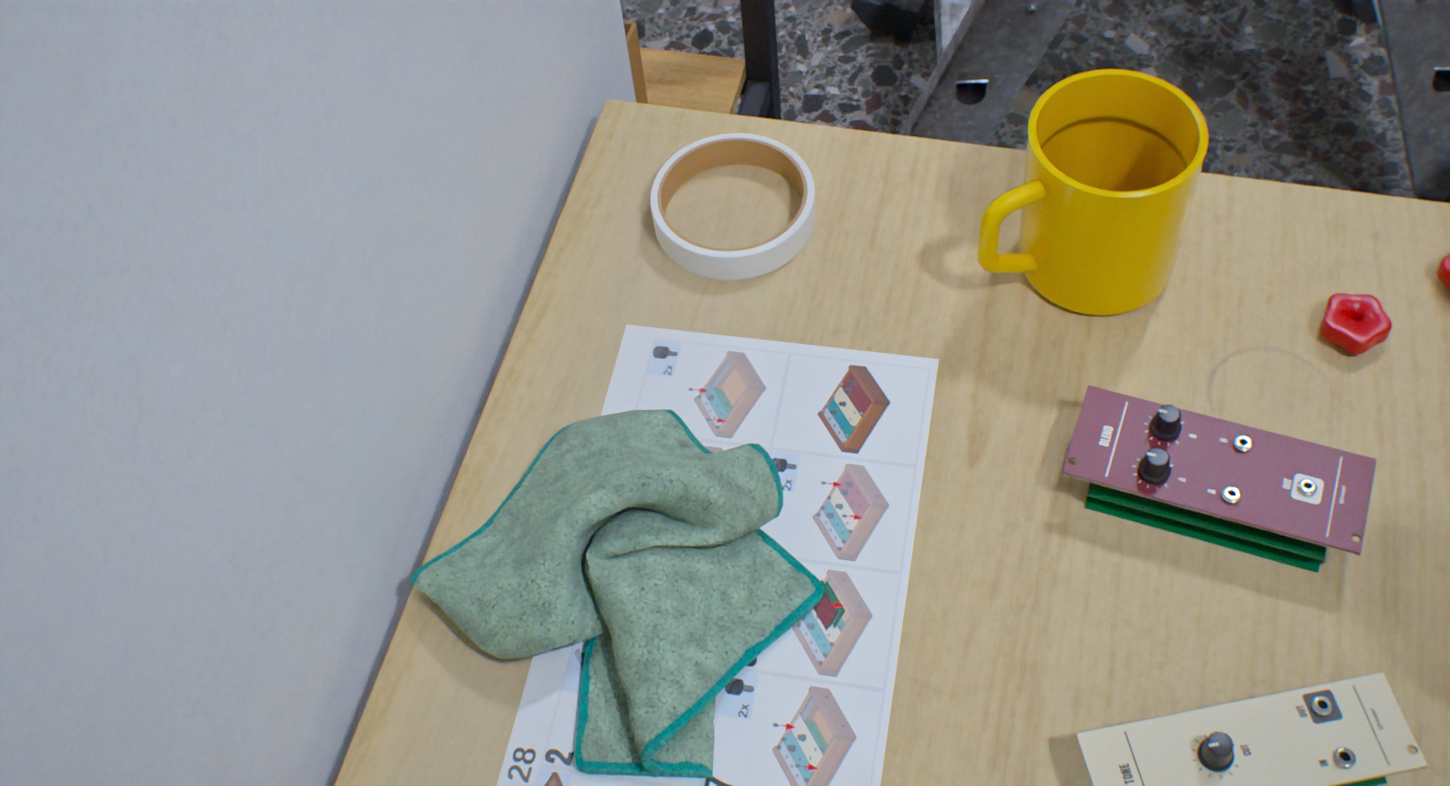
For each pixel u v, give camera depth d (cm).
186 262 53.4
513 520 73.4
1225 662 67.9
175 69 51.0
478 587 69.7
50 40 44.7
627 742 67.4
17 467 46.2
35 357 46.2
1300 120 201.3
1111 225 73.3
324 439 65.7
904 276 81.8
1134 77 76.1
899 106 208.8
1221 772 62.4
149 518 53.5
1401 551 70.2
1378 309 76.2
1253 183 83.5
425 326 74.4
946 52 169.1
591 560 69.5
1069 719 67.0
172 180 51.8
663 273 83.3
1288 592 69.5
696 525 70.6
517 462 77.1
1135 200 71.8
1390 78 204.2
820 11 221.0
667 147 88.7
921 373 78.1
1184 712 64.0
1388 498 71.8
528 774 67.5
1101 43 212.5
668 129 89.6
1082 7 216.9
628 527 70.2
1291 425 74.5
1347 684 64.1
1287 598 69.4
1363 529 68.1
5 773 47.8
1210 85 206.2
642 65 174.1
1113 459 71.3
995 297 80.5
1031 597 70.5
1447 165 175.8
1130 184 81.4
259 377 59.5
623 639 67.8
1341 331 75.7
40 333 46.3
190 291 53.9
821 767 66.6
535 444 77.6
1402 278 79.0
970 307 80.3
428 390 75.9
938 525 73.0
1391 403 74.8
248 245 57.2
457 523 75.3
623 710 68.3
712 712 68.0
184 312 53.7
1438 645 67.5
